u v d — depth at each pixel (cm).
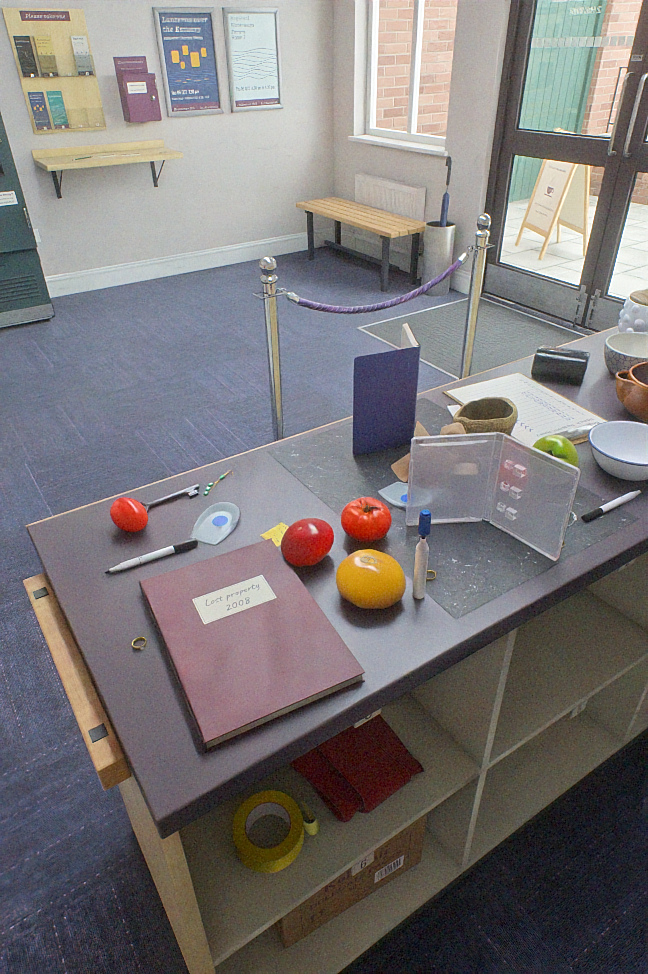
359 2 486.2
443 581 98.0
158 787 72.0
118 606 95.1
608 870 149.3
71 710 187.0
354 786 111.9
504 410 128.7
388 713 128.6
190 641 86.8
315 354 394.7
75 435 318.1
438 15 551.8
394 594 90.4
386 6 524.0
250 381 365.1
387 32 534.3
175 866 77.7
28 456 302.6
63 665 90.2
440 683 121.0
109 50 440.5
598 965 134.7
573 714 132.4
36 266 425.0
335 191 578.2
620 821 158.3
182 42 460.7
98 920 143.0
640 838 155.0
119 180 480.4
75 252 487.0
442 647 87.5
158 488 120.1
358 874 128.4
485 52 404.7
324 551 98.6
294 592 94.1
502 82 406.9
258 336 420.4
